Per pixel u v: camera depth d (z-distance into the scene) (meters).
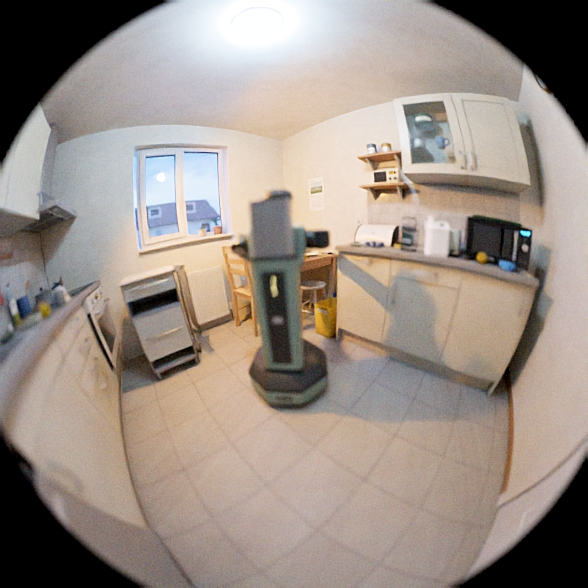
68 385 0.352
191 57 0.399
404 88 0.804
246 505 0.523
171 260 1.694
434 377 1.193
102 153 0.792
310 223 2.345
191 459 0.718
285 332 0.994
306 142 1.930
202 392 1.227
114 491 0.235
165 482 0.538
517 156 0.431
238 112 1.310
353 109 1.331
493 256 0.787
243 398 1.197
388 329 1.386
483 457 0.486
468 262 0.829
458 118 0.612
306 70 0.764
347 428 0.942
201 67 0.538
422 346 1.204
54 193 0.543
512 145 0.418
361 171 1.637
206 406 1.107
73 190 0.712
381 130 1.296
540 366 0.475
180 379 1.335
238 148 1.816
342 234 2.070
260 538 0.365
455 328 0.993
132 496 0.309
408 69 0.547
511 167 0.512
